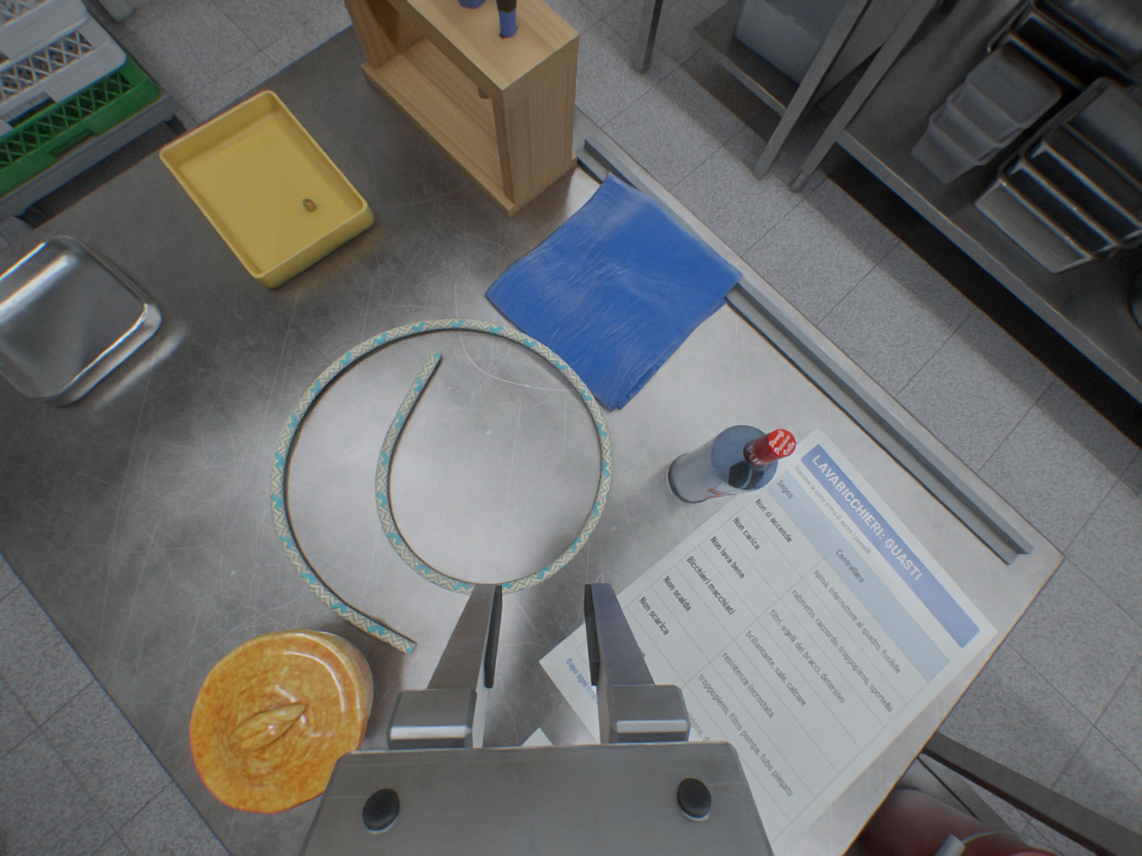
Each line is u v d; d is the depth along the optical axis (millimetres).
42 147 1135
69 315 378
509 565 361
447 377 388
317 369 383
